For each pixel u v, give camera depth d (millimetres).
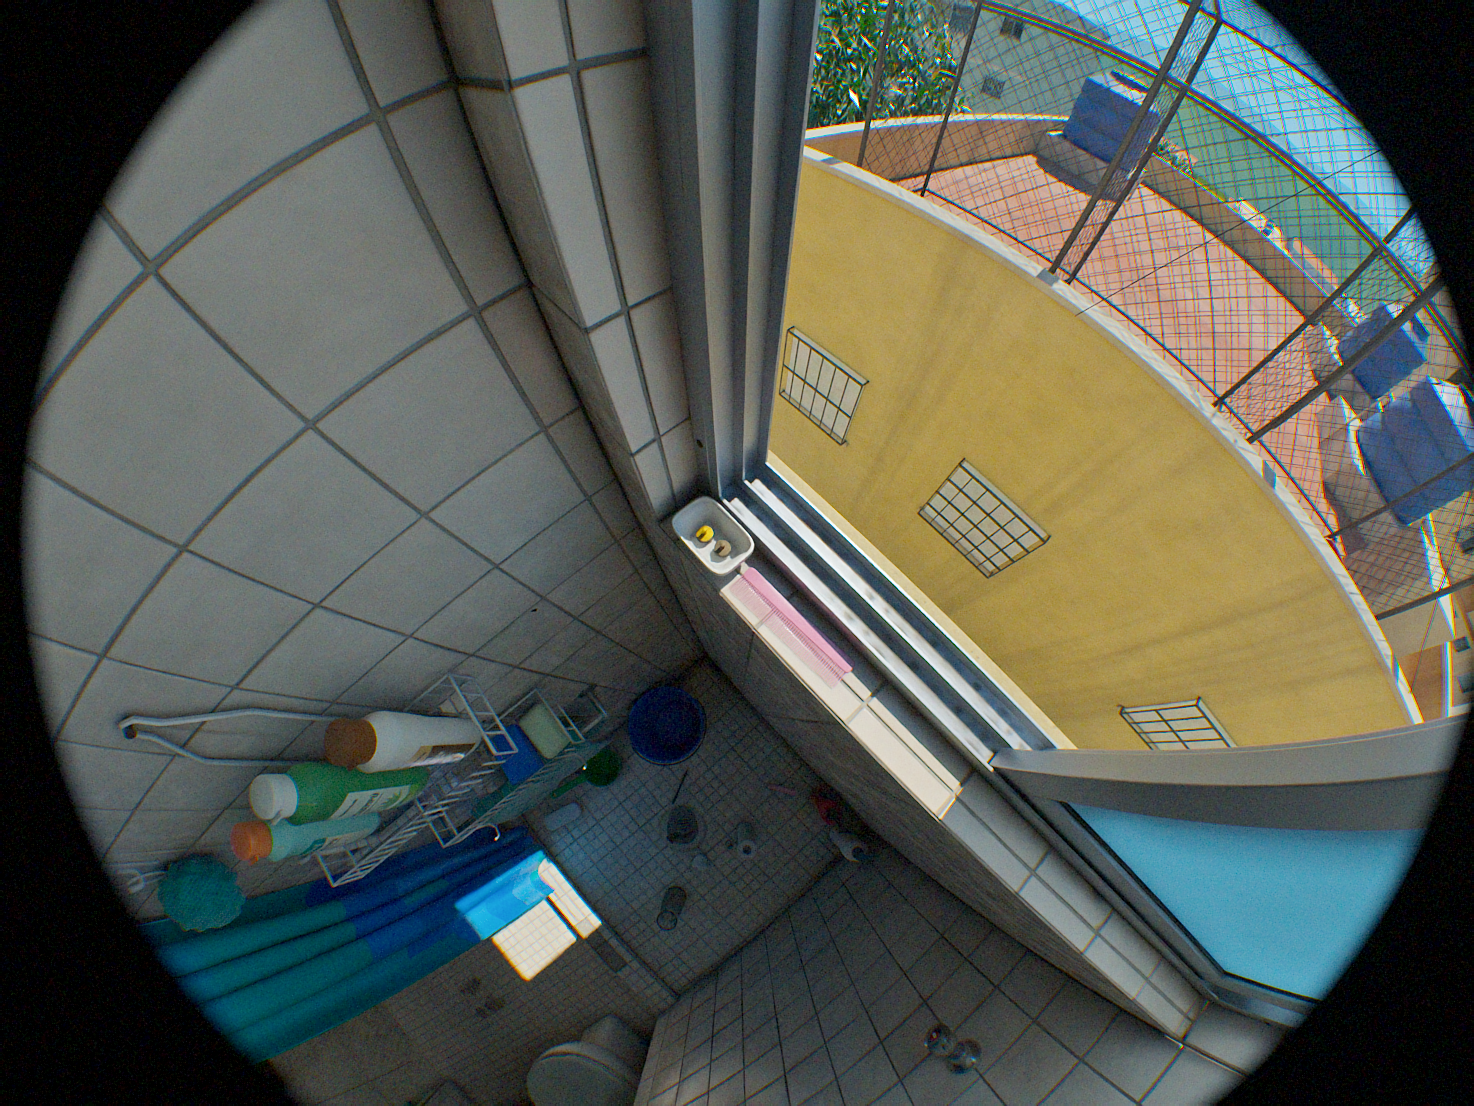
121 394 76
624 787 1403
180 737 170
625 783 1408
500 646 481
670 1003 1052
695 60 99
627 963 1113
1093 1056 244
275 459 161
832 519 427
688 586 542
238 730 221
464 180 146
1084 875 273
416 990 1031
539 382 272
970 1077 328
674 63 105
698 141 127
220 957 207
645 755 1238
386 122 104
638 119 128
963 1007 465
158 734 150
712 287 208
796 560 384
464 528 312
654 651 1042
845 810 1403
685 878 1282
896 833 691
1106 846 238
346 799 279
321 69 68
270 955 282
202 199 67
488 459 285
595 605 601
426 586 320
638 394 257
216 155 61
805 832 1368
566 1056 785
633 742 1252
